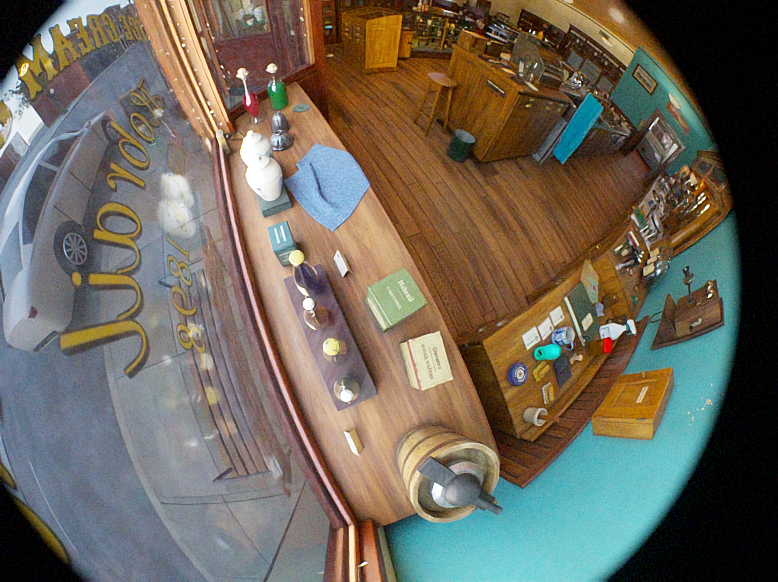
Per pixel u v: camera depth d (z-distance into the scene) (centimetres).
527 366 87.6
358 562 33.7
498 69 130.6
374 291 64.5
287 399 65.6
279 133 99.9
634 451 20.5
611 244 99.7
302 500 91.2
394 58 271.9
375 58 266.7
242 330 172.2
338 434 67.6
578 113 134.7
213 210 207.5
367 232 89.4
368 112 251.8
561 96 131.2
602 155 268.9
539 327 92.9
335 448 66.0
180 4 32.5
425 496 41.4
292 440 61.6
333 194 94.6
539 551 18.2
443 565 31.9
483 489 39.7
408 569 35.3
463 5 371.3
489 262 187.8
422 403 70.2
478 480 36.1
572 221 205.2
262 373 68.0
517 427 78.8
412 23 243.5
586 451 40.7
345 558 36.0
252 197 95.7
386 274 84.1
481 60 135.2
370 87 275.0
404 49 293.9
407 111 254.2
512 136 182.4
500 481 59.6
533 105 140.8
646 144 286.7
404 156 225.5
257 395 106.4
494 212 204.5
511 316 111.2
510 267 186.3
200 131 98.4
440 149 230.7
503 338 92.3
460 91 185.5
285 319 79.5
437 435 53.5
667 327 36.0
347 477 62.6
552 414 73.8
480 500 33.8
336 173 98.3
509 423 84.9
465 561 29.8
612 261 89.5
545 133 187.7
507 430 87.3
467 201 207.8
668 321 35.5
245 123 114.3
